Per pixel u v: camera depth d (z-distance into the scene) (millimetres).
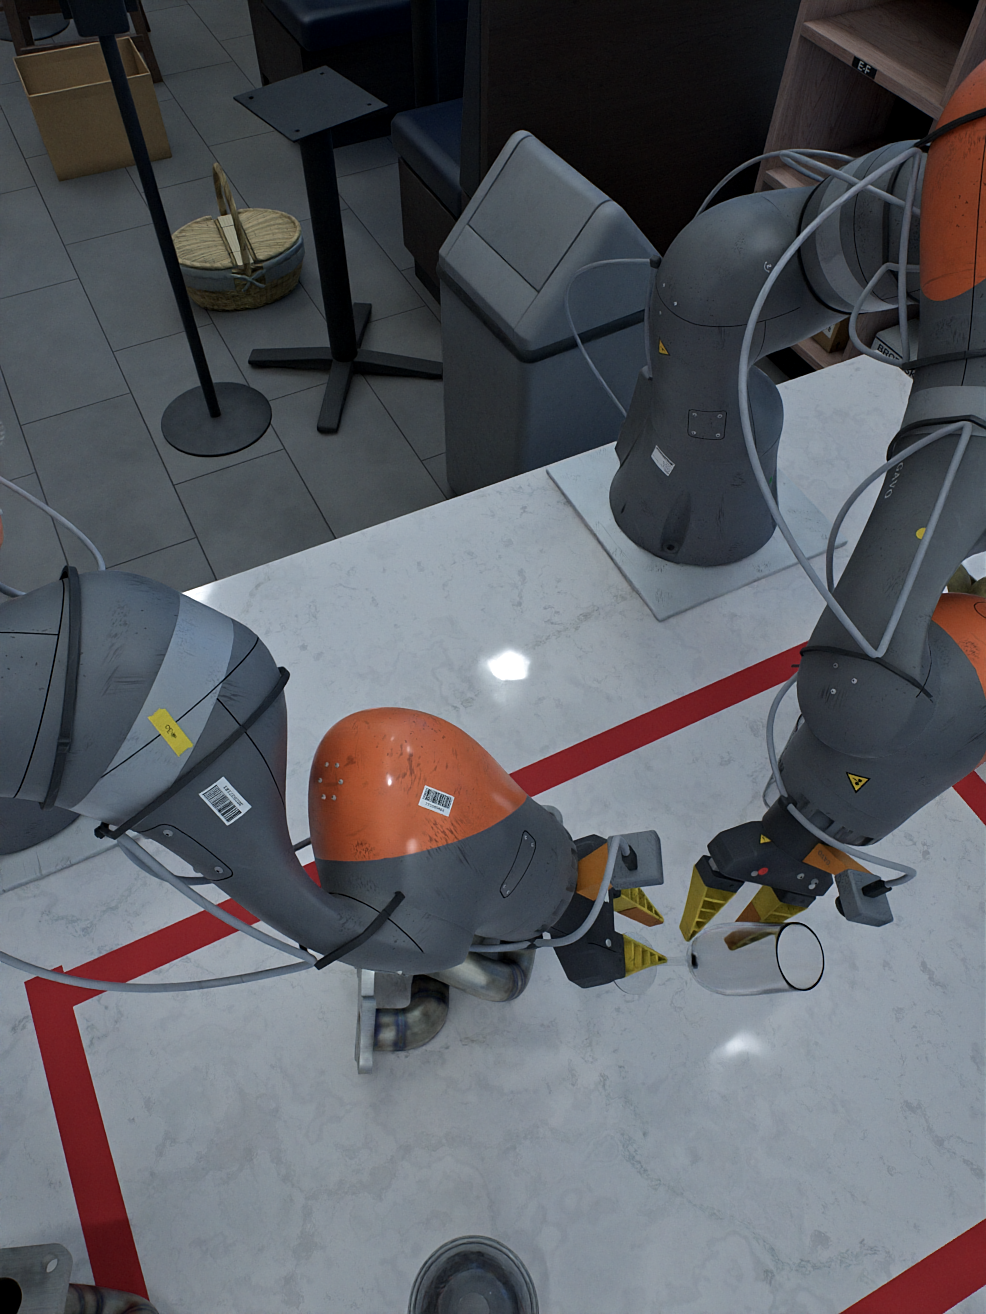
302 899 537
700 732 1150
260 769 513
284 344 2768
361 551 1313
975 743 647
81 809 503
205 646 506
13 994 965
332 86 2150
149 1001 962
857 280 835
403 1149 886
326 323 2827
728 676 1197
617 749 1135
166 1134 892
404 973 591
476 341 1925
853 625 625
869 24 2139
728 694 1181
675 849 1062
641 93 2268
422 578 1286
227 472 2462
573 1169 878
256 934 537
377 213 3173
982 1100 914
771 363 2733
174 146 3418
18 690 455
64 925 1007
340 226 2339
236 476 2453
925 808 1093
